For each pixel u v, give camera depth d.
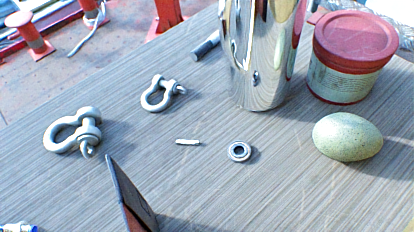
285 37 0.308
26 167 0.392
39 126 0.431
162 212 0.343
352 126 0.322
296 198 0.341
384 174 0.349
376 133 0.327
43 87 1.634
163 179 0.367
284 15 0.284
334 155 0.335
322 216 0.327
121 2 2.068
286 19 0.289
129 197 0.226
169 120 0.419
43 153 0.403
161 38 0.527
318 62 0.377
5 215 0.354
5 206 0.361
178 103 0.437
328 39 0.361
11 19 1.614
